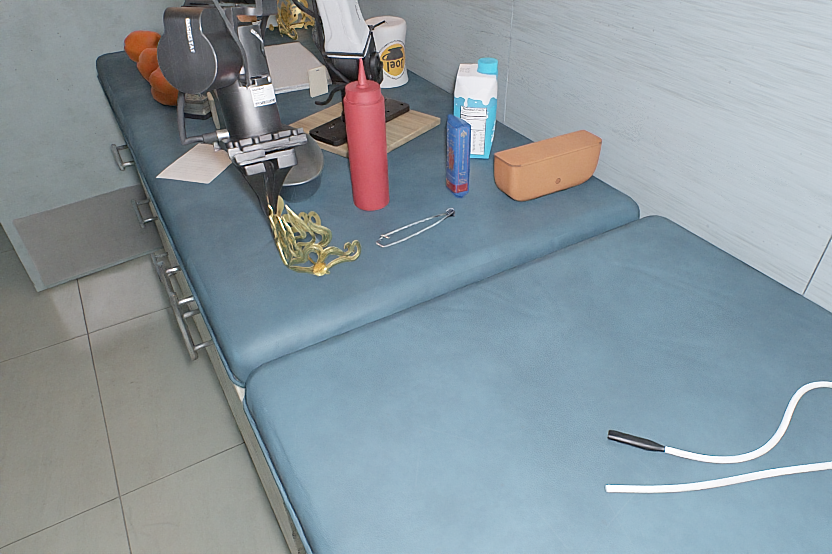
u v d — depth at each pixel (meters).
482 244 0.775
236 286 0.713
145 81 1.289
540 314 0.664
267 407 0.571
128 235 1.917
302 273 0.731
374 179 0.815
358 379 0.591
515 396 0.571
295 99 1.191
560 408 0.558
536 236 0.794
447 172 0.868
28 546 1.195
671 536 0.457
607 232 0.800
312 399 0.572
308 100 1.186
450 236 0.791
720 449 0.519
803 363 0.599
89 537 1.208
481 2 1.074
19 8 1.470
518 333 0.640
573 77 0.934
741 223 0.758
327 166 0.957
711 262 0.736
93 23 1.577
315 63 1.332
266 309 0.678
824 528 0.461
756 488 0.489
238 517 1.238
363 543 0.457
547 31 0.952
